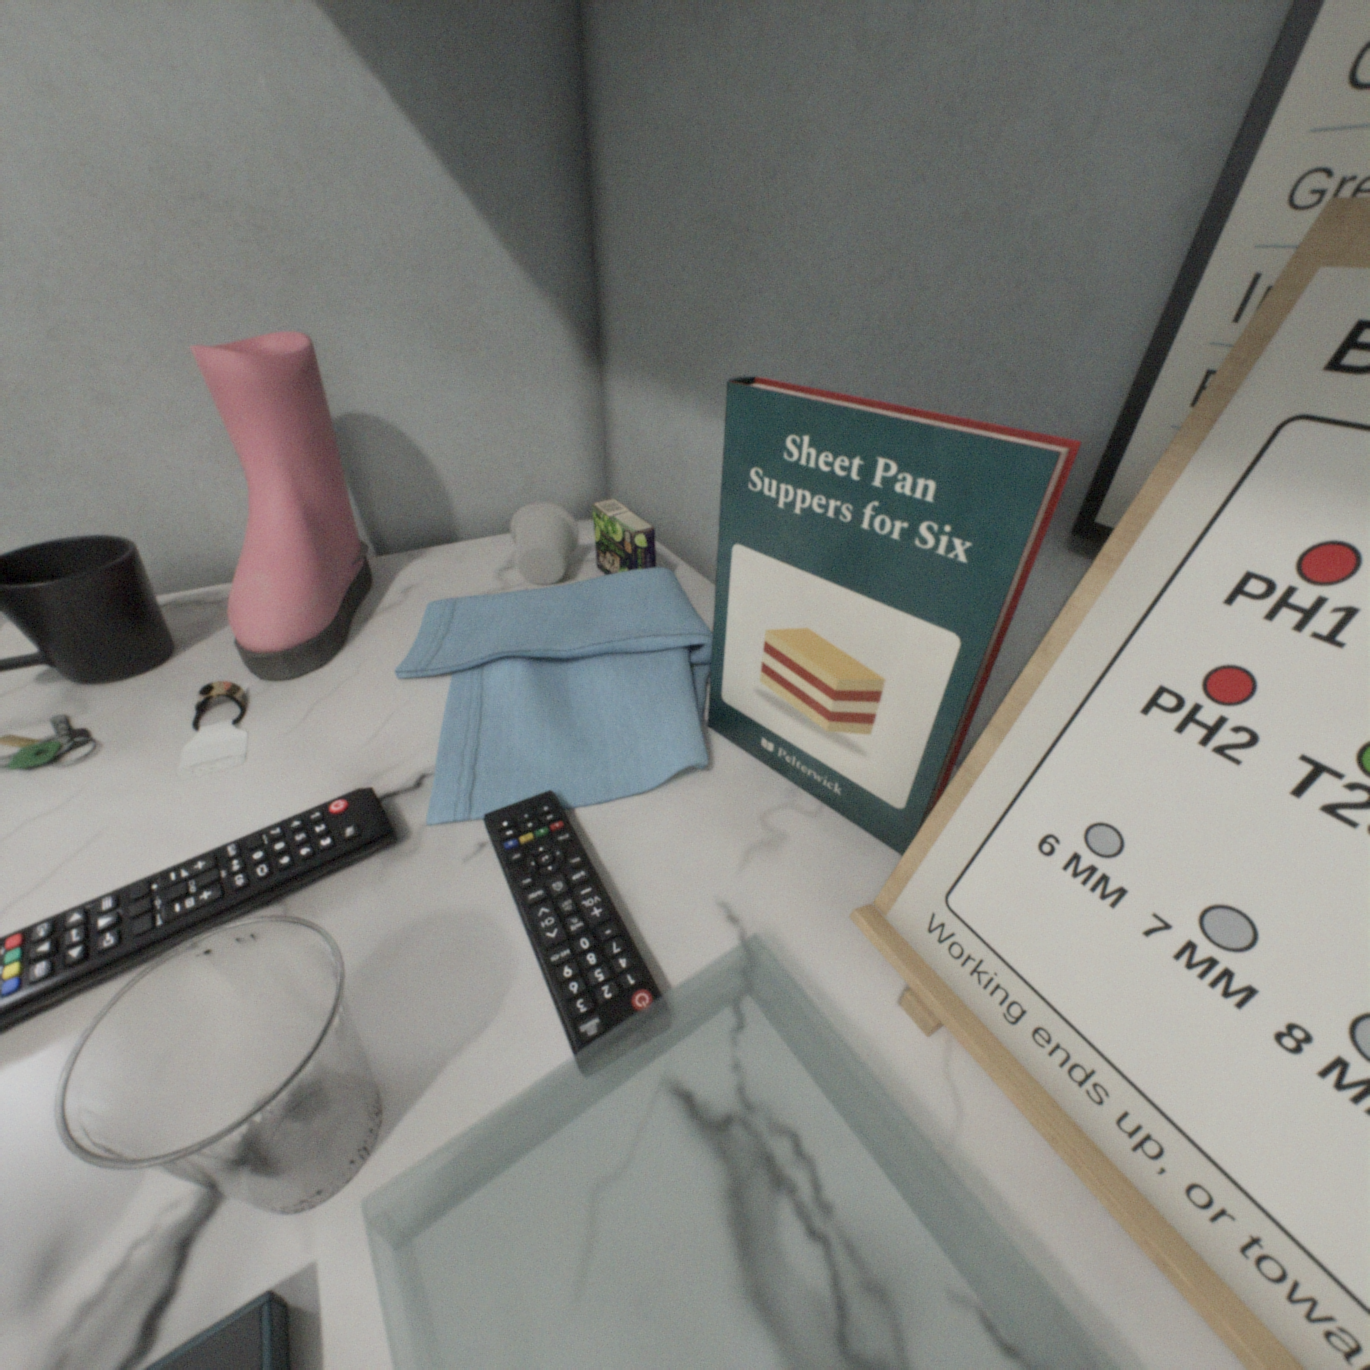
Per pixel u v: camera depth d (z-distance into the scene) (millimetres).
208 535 612
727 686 414
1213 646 214
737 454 328
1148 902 225
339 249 553
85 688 465
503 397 688
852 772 362
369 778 398
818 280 408
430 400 652
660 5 464
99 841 352
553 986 274
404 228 569
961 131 305
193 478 583
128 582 452
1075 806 245
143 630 471
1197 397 246
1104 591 240
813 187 390
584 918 302
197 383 550
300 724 439
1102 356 280
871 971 303
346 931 311
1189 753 218
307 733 432
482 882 337
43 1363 192
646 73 500
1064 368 295
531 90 565
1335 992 188
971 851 278
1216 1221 207
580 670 489
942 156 316
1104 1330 205
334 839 336
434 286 603
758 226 441
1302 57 199
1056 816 251
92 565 484
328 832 339
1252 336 210
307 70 489
